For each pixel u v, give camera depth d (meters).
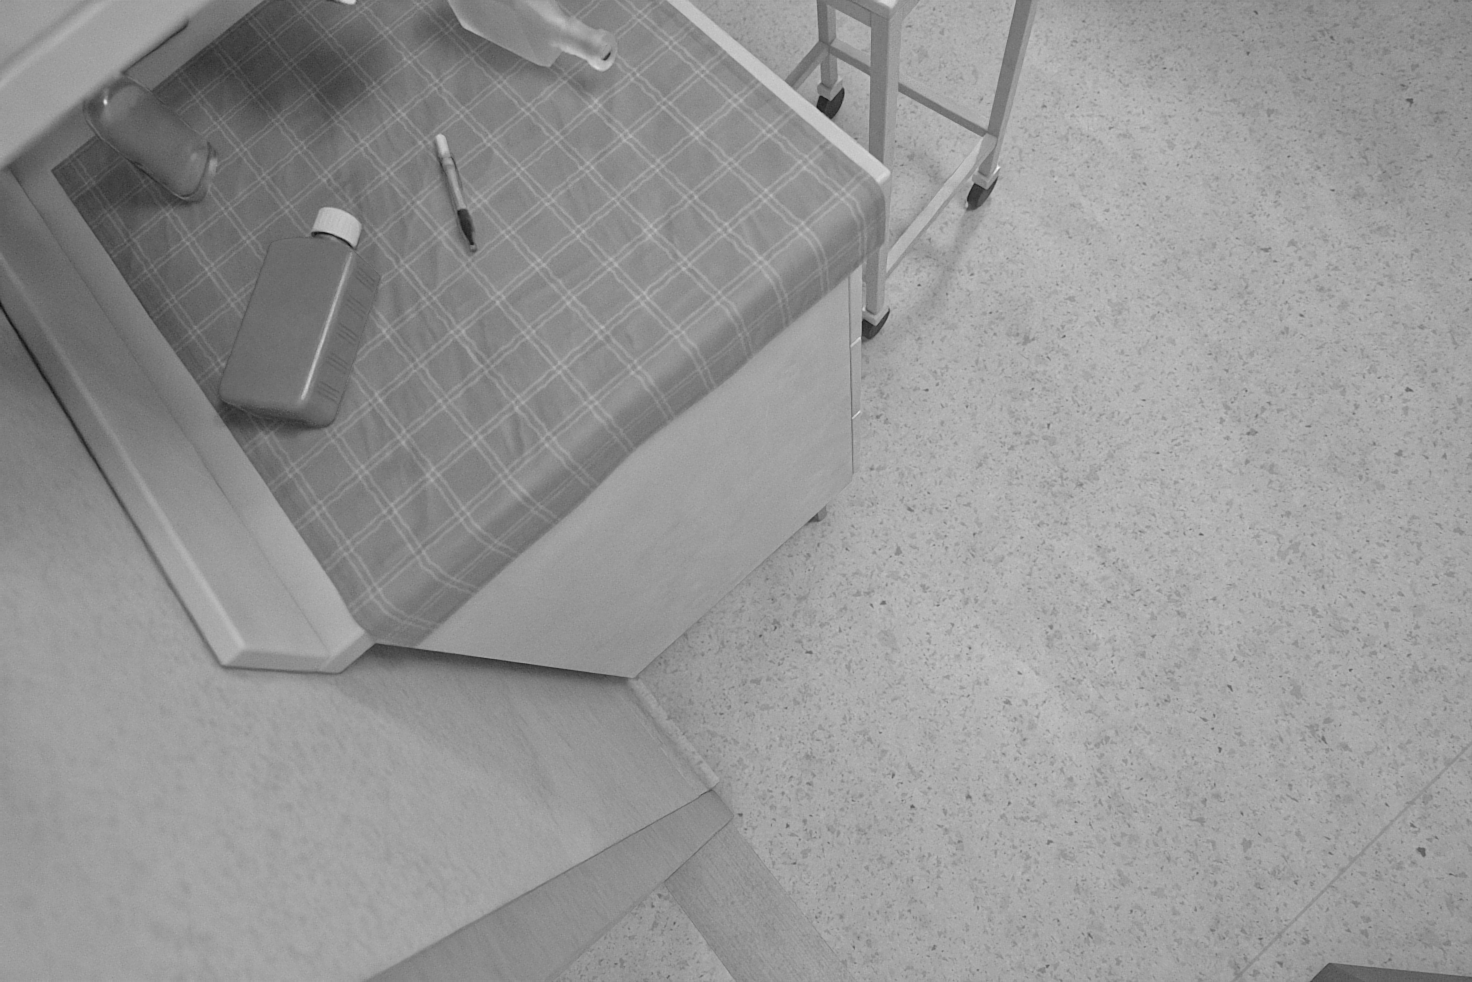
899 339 1.555
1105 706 1.335
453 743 0.704
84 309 0.673
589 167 0.670
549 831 0.735
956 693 1.373
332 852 0.469
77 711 0.391
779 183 0.641
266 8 0.772
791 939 1.310
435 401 0.634
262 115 0.737
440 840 0.574
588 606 0.920
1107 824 1.290
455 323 0.650
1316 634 1.318
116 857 0.351
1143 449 1.435
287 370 0.609
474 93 0.708
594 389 0.615
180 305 0.694
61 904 0.316
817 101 1.656
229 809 0.427
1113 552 1.397
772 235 0.629
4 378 0.546
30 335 0.595
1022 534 1.426
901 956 1.283
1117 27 1.665
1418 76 1.543
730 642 1.451
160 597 0.511
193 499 0.590
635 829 0.931
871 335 1.536
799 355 0.795
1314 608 1.328
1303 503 1.373
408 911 0.487
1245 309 1.474
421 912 0.497
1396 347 1.418
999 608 1.399
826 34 1.492
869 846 1.331
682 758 1.383
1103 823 1.291
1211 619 1.346
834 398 0.975
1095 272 1.534
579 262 0.648
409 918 0.483
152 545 0.534
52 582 0.441
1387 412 1.392
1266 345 1.452
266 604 0.566
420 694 0.721
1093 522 1.414
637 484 0.756
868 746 1.371
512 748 0.805
